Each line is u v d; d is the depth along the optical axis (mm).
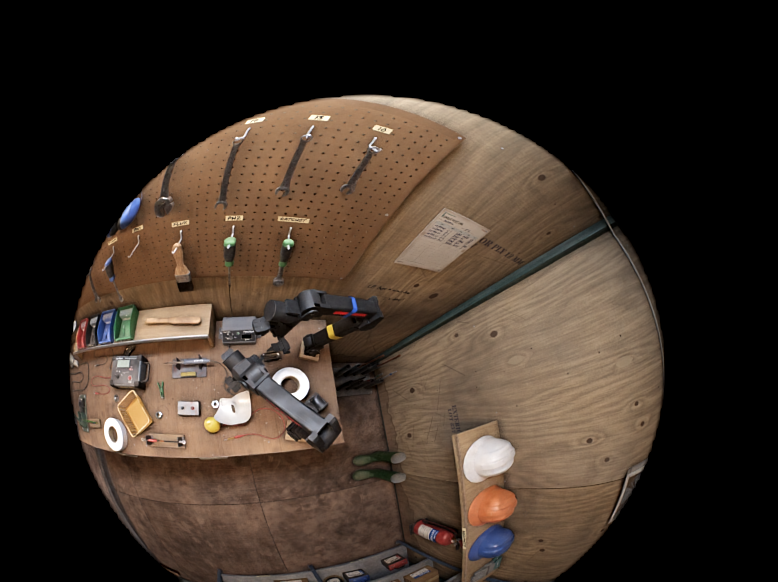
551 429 787
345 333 869
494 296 1038
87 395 443
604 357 556
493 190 412
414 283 933
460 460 879
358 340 1561
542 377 841
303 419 547
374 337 1550
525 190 377
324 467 1782
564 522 576
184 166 157
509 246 680
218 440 792
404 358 1768
